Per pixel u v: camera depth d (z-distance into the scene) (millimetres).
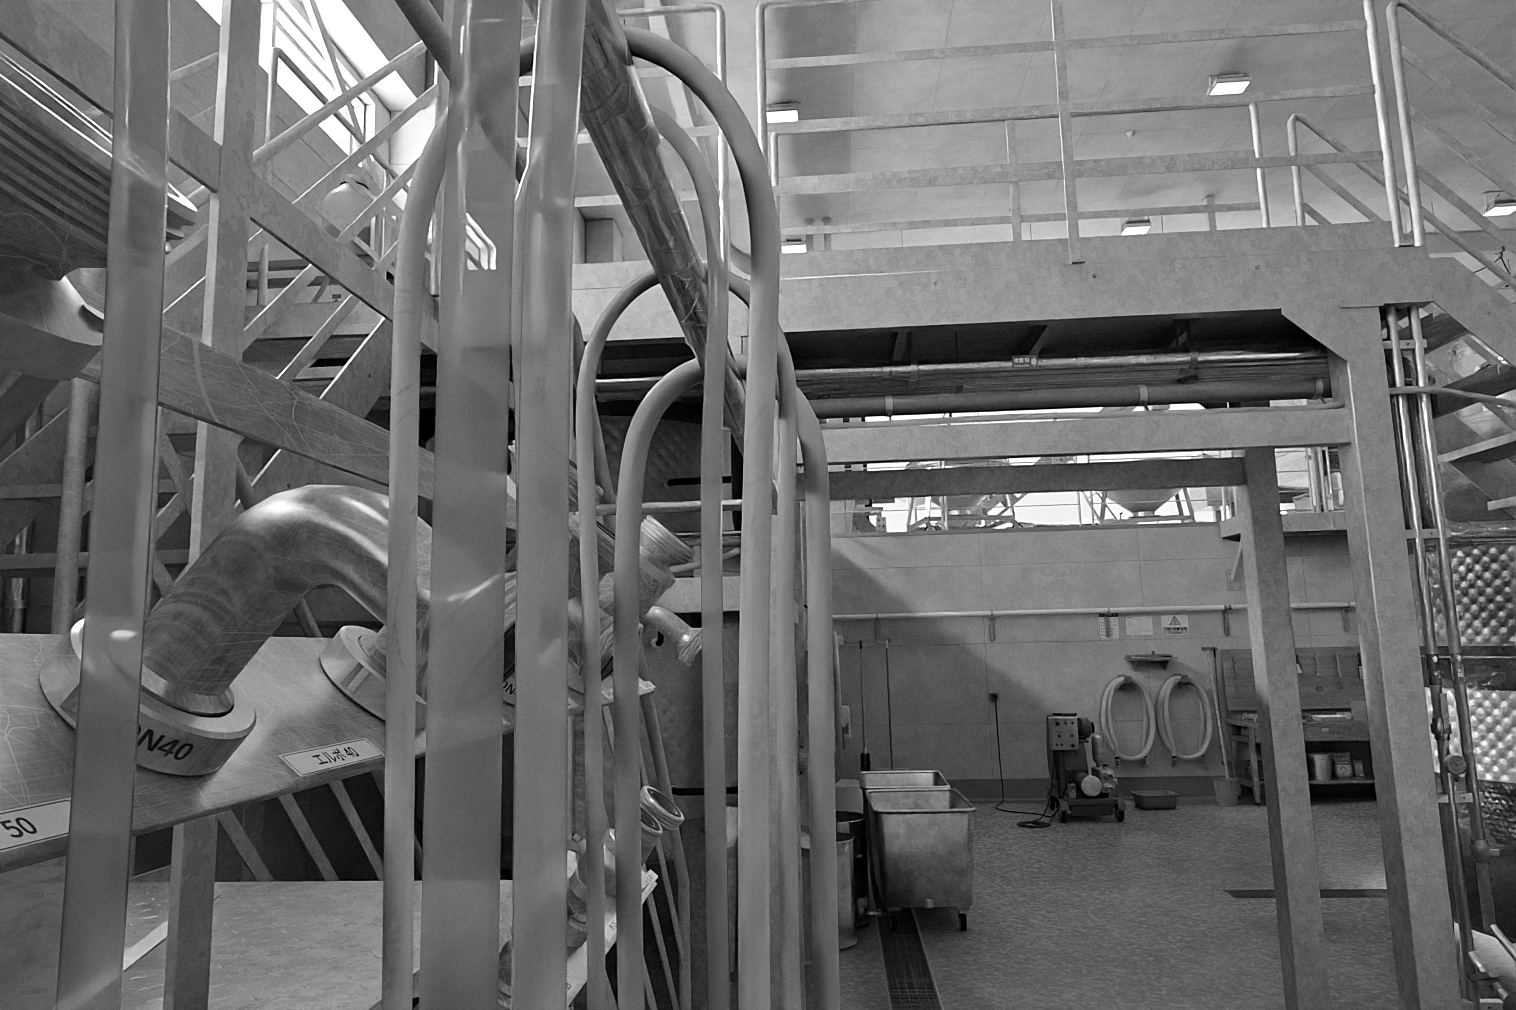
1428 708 4854
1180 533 11624
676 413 4594
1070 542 11709
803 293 3566
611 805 4212
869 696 11637
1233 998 4987
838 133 11683
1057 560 11691
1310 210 4386
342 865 5937
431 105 7601
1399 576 3274
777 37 9808
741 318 3571
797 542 6061
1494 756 4481
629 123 355
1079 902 6865
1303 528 10976
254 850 2124
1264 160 3537
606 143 366
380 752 540
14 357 197
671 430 4566
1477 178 13253
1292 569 11467
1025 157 12375
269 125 3910
